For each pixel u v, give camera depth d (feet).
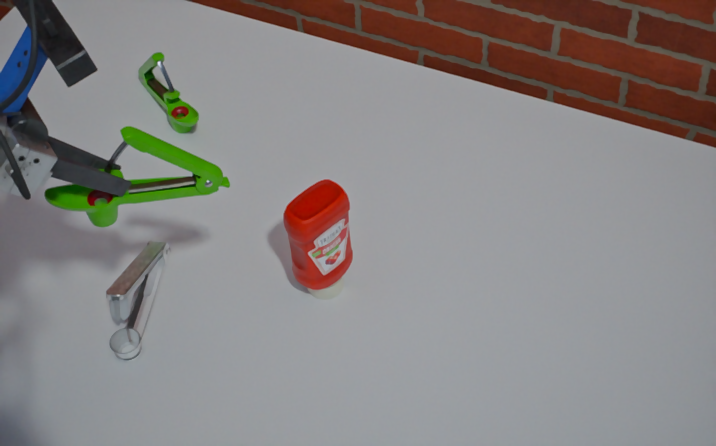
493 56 5.997
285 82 5.900
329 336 4.885
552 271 5.047
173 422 4.654
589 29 5.594
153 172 5.542
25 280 5.158
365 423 4.609
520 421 4.580
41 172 3.506
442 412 4.624
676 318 4.858
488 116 5.674
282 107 5.785
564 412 4.597
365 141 5.606
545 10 5.633
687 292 4.941
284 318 4.956
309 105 5.784
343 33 6.374
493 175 5.424
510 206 5.297
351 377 4.750
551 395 4.649
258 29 6.175
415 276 5.066
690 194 5.291
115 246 5.259
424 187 5.397
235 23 6.216
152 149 3.822
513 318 4.898
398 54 6.298
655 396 4.623
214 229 5.295
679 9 5.283
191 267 5.159
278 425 4.622
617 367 4.718
